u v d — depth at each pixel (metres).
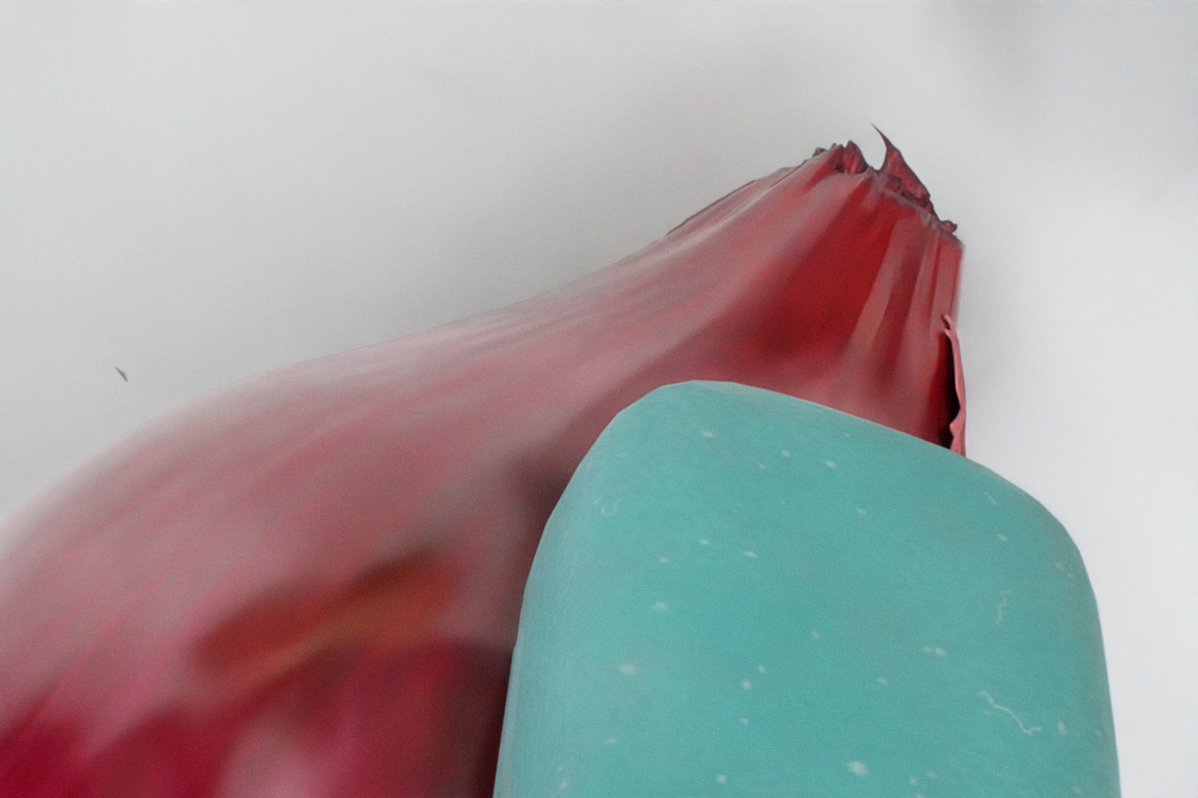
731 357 0.116
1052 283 0.141
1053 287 0.141
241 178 0.133
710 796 0.079
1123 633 0.152
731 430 0.093
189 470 0.108
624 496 0.090
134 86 0.130
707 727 0.081
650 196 0.136
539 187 0.135
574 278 0.138
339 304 0.137
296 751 0.096
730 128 0.135
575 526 0.090
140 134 0.132
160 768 0.097
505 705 0.098
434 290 0.137
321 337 0.138
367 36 0.131
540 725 0.084
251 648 0.099
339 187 0.134
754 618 0.086
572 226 0.137
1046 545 0.095
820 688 0.084
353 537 0.102
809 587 0.088
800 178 0.126
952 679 0.087
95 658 0.101
